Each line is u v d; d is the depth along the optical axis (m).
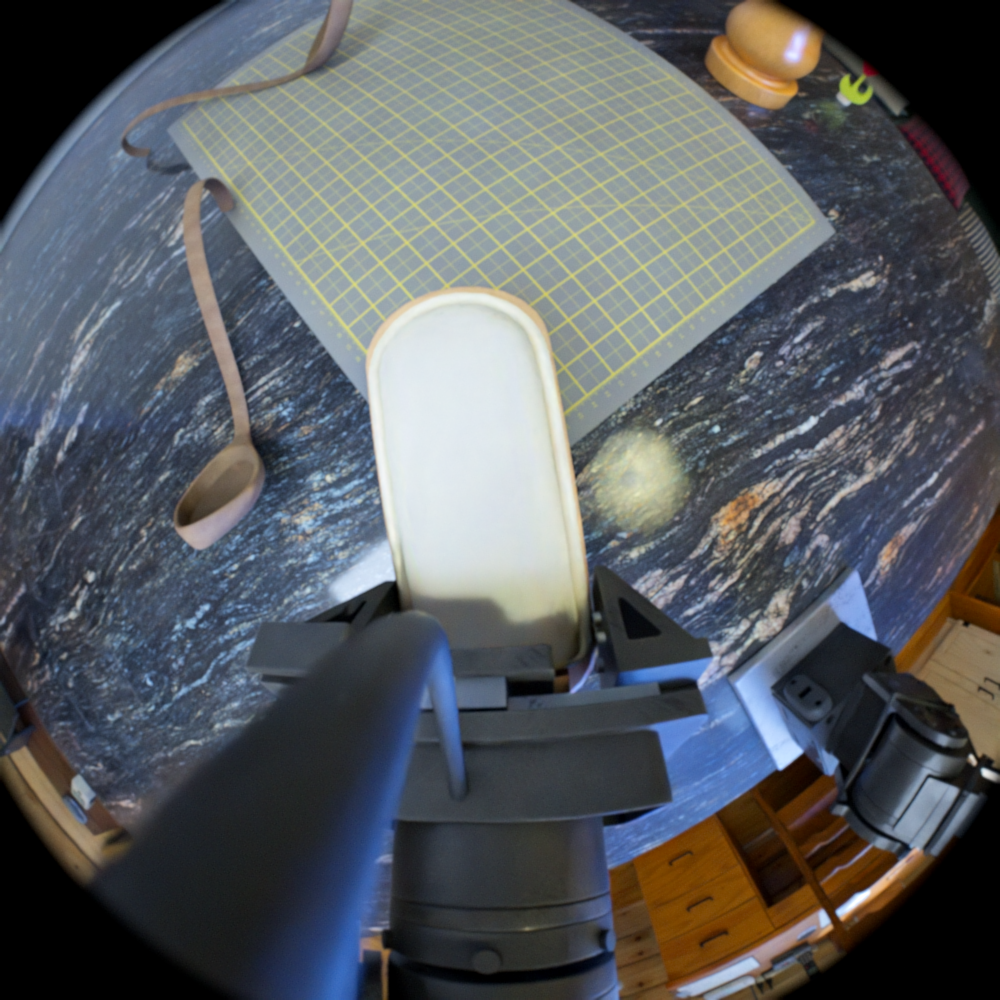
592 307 0.267
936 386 0.267
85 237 0.256
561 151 0.252
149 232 0.260
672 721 0.078
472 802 0.072
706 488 0.283
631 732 0.080
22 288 0.260
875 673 0.212
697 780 0.313
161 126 0.241
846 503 0.282
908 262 0.252
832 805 0.163
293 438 0.282
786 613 0.293
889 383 0.269
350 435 0.281
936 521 0.283
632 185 0.254
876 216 0.248
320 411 0.280
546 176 0.255
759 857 1.218
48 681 0.321
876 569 0.289
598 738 0.080
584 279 0.265
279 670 0.095
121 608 0.301
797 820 0.830
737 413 0.276
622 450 0.281
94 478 0.287
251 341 0.274
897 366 0.267
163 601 0.299
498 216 0.260
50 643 0.313
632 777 0.072
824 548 0.287
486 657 0.095
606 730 0.078
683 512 0.285
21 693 0.420
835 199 0.249
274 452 0.283
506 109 0.247
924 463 0.277
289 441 0.282
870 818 0.134
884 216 0.247
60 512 0.292
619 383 0.273
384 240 0.262
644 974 0.979
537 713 0.083
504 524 0.127
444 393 0.127
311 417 0.280
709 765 0.310
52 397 0.278
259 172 0.253
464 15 0.228
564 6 0.224
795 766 1.326
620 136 0.248
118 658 0.309
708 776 0.312
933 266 0.250
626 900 1.426
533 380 0.136
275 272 0.265
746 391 0.274
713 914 0.822
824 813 0.831
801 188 0.247
